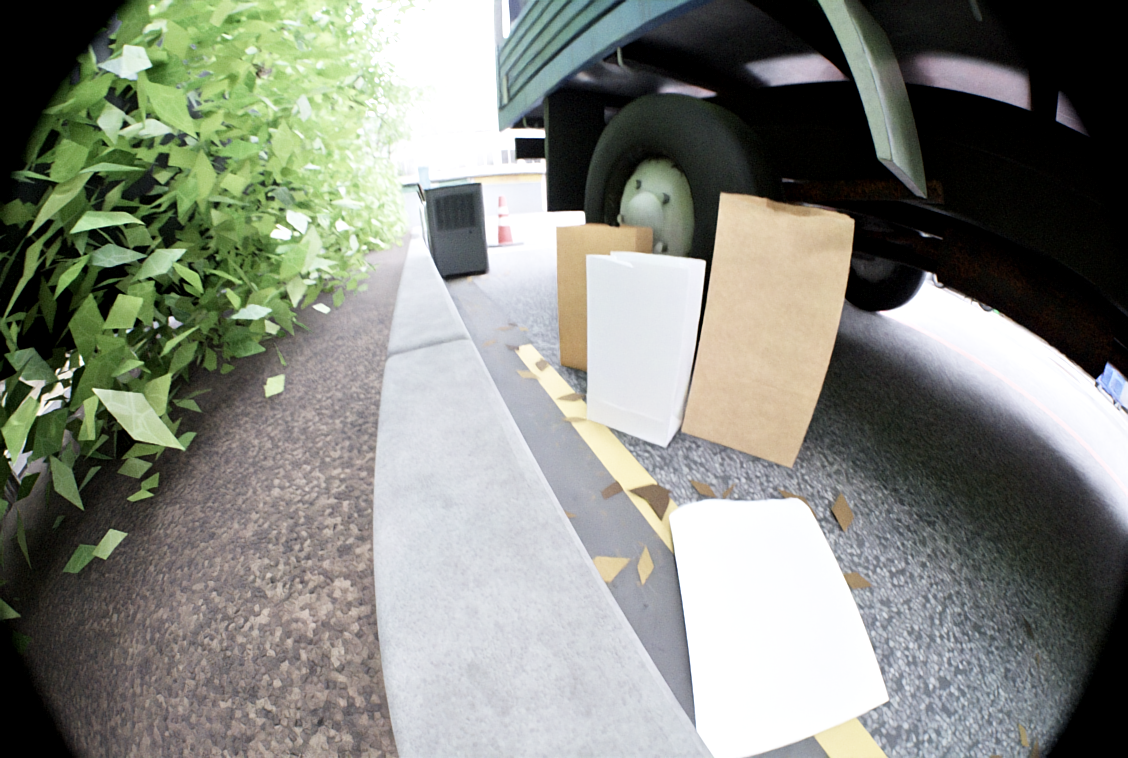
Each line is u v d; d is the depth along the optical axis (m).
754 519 0.323
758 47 0.392
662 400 0.453
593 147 0.926
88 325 0.117
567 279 0.606
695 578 0.286
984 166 0.171
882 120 0.165
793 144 0.546
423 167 5.192
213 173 0.278
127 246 0.233
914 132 0.196
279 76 0.486
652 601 0.292
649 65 0.532
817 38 0.238
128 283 0.277
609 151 0.659
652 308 0.398
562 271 0.603
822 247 0.312
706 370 0.458
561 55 0.599
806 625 0.224
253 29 0.179
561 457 0.477
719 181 0.435
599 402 0.523
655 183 0.597
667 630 0.266
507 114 1.057
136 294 0.166
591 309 0.452
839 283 0.314
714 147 0.416
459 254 1.574
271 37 0.248
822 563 0.279
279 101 0.542
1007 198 0.156
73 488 0.142
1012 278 0.232
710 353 0.446
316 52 0.340
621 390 0.488
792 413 0.404
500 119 1.144
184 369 0.496
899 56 0.184
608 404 0.513
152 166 0.249
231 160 0.474
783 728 0.163
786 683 0.188
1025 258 0.308
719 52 0.465
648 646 0.255
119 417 0.118
